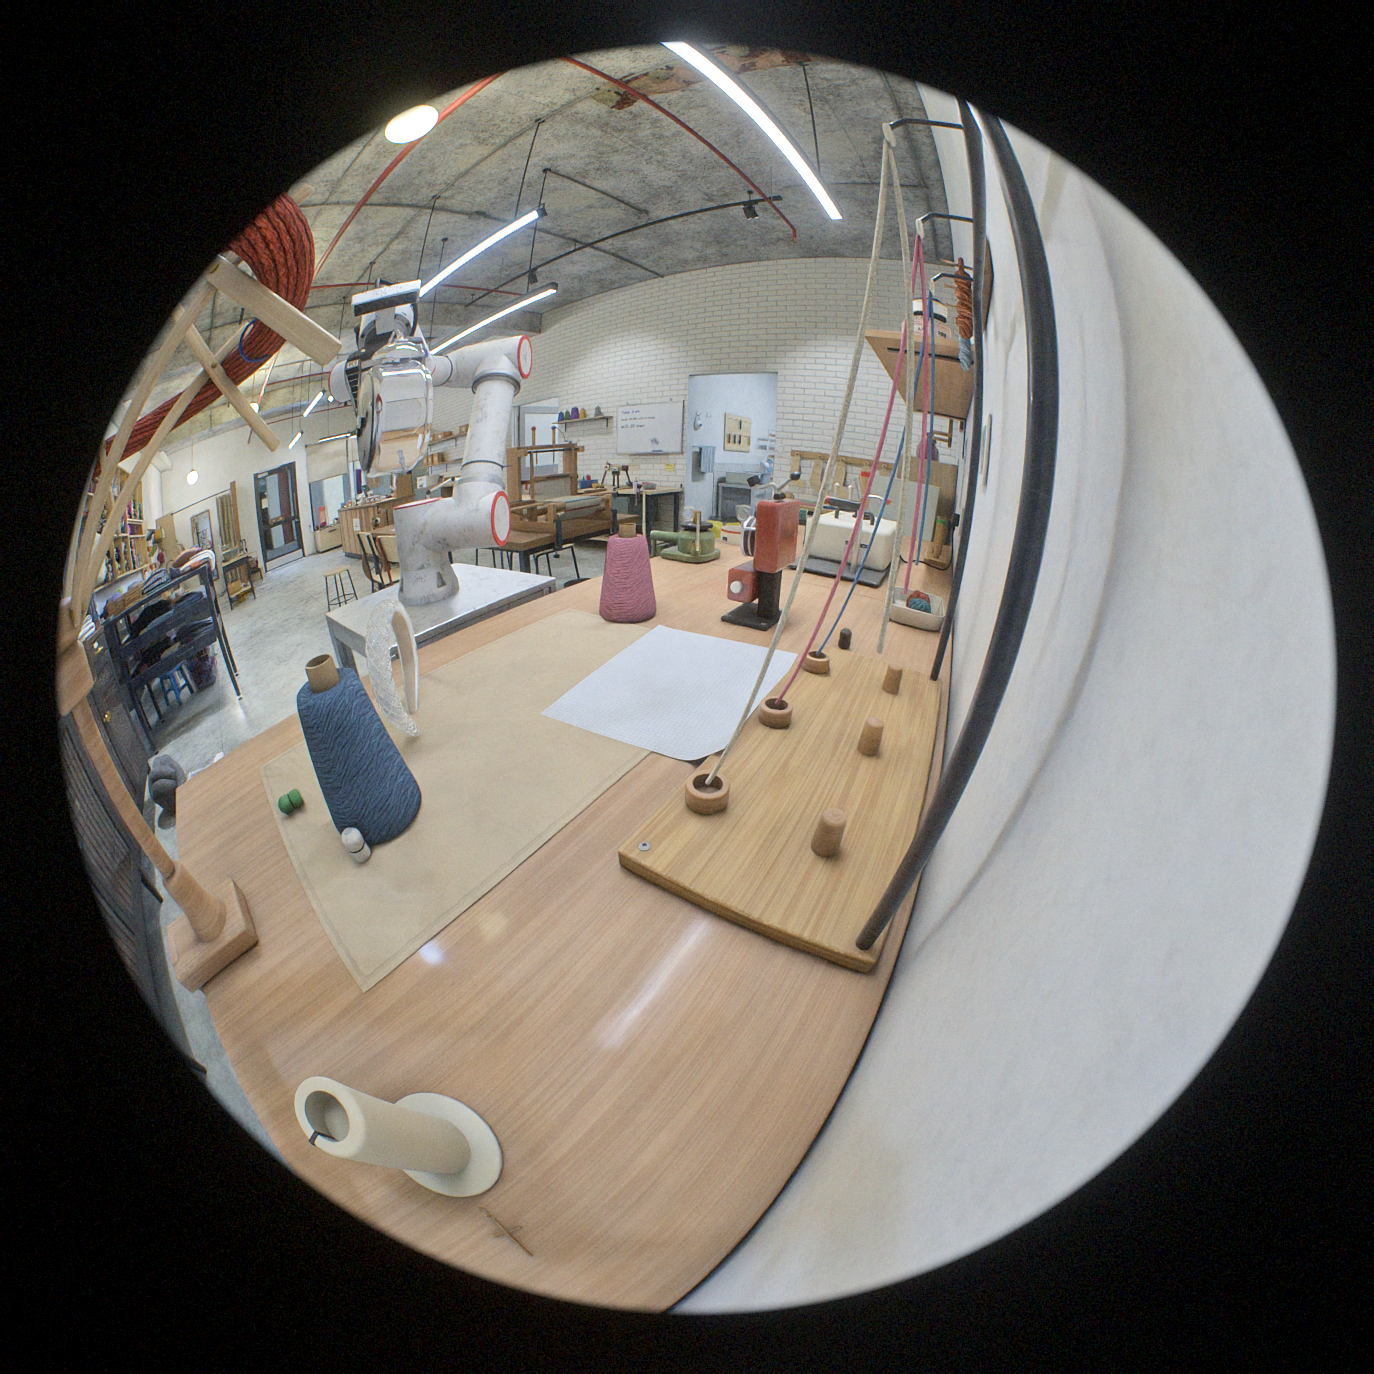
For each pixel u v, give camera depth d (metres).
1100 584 0.104
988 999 0.087
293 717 0.421
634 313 3.825
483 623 0.701
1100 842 0.069
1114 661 0.087
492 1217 0.061
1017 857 0.124
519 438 5.614
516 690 0.510
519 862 0.293
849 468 3.611
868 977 0.218
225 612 3.742
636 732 0.446
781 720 0.426
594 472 5.069
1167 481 0.053
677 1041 0.185
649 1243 0.064
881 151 0.848
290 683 2.110
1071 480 0.137
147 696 1.670
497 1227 0.055
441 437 6.043
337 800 0.255
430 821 0.315
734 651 0.620
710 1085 0.160
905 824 0.314
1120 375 0.066
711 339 3.620
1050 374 0.078
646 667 0.569
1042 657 0.167
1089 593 0.115
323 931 0.197
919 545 0.418
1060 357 0.126
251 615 3.473
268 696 1.946
